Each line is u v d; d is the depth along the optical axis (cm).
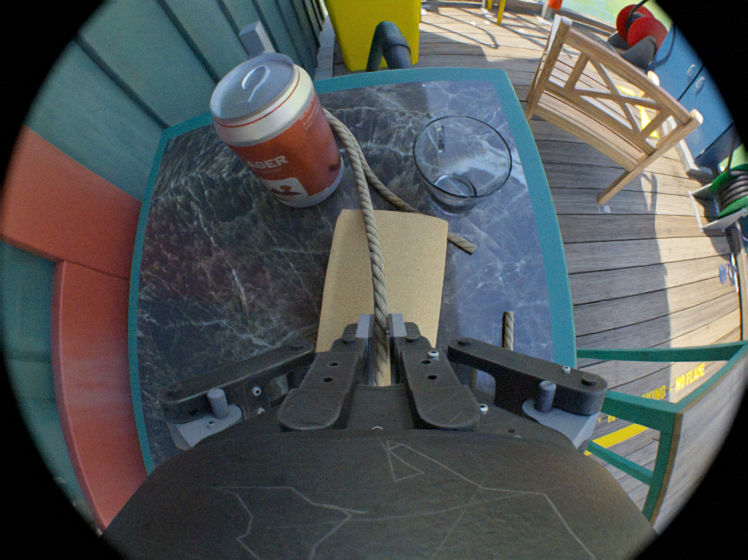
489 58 153.1
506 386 8.3
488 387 20.7
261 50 46.6
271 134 14.8
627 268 118.1
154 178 29.3
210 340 23.8
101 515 13.6
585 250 122.8
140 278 26.1
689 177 121.3
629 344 110.1
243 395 8.0
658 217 120.2
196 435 5.9
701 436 14.7
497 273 22.4
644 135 72.1
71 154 23.6
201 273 25.2
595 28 158.9
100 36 19.1
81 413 18.8
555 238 22.8
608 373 109.0
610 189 113.1
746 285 84.7
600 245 122.2
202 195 27.1
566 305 21.5
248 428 5.7
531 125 139.4
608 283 118.0
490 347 9.8
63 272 20.1
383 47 51.5
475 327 21.8
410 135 25.8
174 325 24.5
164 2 31.0
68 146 22.6
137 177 40.2
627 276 117.1
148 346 24.4
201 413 6.8
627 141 90.2
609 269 120.9
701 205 116.2
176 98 47.9
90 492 14.3
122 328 29.8
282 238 24.9
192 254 25.8
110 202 28.2
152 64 37.1
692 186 119.9
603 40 154.5
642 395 102.6
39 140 13.2
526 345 21.0
